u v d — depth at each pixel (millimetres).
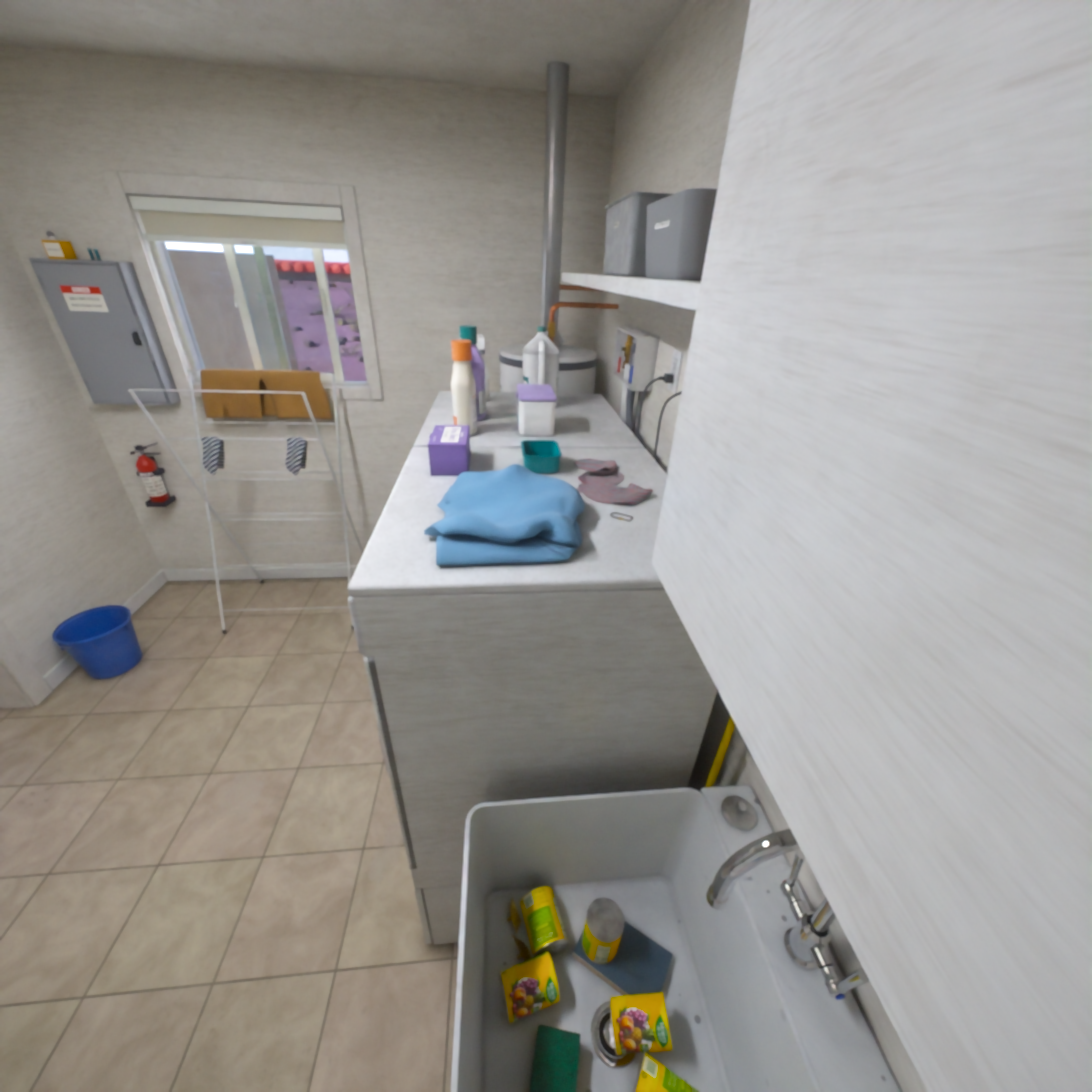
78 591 2344
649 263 908
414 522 939
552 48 1584
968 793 199
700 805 975
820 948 706
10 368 2035
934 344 211
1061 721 165
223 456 2213
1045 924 171
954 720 205
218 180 2003
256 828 1700
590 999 926
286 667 2373
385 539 877
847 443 265
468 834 888
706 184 1175
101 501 2488
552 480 998
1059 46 163
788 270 316
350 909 1499
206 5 1412
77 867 1570
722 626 419
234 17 1476
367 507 2846
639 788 1106
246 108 1911
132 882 1539
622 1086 828
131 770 1870
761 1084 741
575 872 1076
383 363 2447
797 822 316
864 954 259
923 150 215
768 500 344
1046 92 167
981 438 191
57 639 2143
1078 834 161
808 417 298
